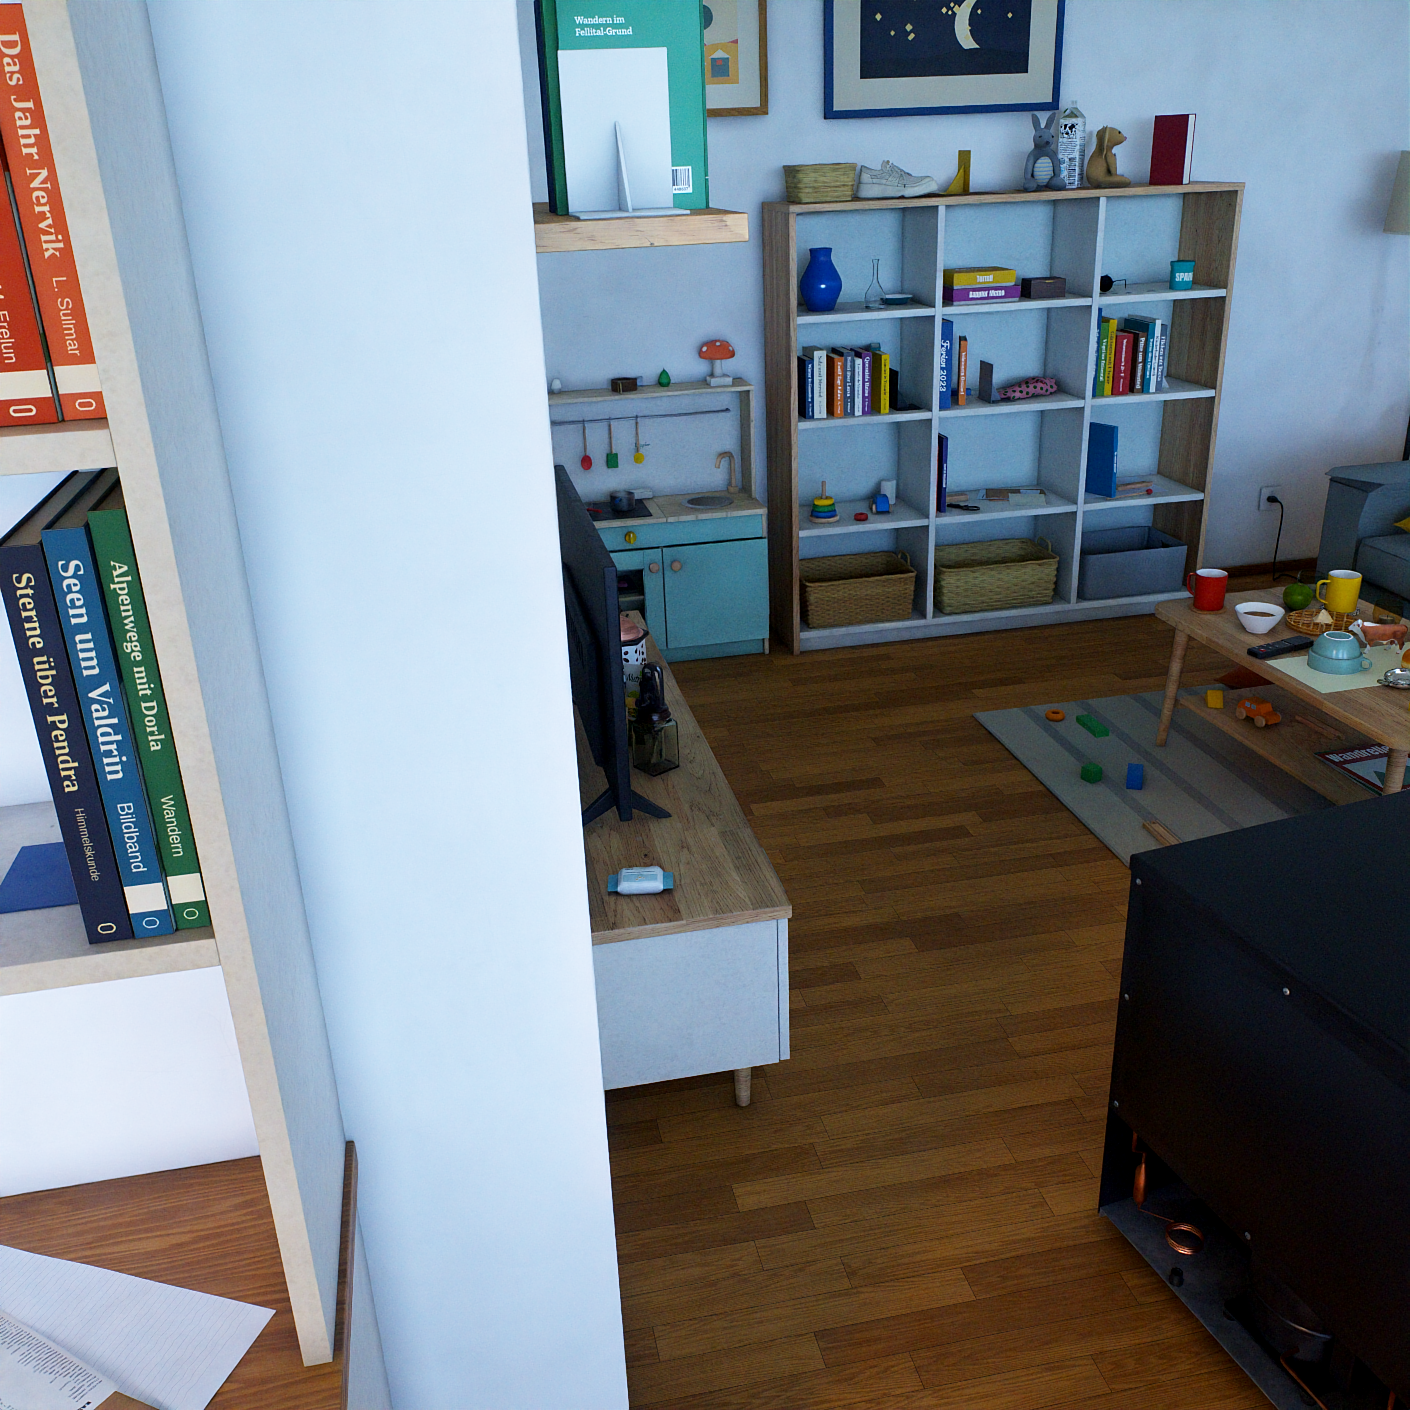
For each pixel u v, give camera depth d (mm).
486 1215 1346
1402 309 4954
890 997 2754
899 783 3665
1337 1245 1634
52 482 1008
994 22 4276
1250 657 3286
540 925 1234
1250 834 1941
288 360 1008
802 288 4274
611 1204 1373
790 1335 1983
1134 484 4799
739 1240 2159
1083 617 4818
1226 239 4403
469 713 1142
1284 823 1967
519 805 1184
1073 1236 2139
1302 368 4963
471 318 1023
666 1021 2273
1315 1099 1628
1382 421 5112
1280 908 1755
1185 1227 2081
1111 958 2852
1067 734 3902
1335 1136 1605
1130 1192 2166
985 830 3398
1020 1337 1964
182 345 893
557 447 4513
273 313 994
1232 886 1810
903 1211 2203
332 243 984
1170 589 4827
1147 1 4365
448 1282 1368
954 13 4243
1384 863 1850
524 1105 1305
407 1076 1266
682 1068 2316
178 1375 1036
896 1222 2182
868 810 3525
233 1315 1089
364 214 981
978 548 4924
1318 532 5238
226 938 891
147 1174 1246
